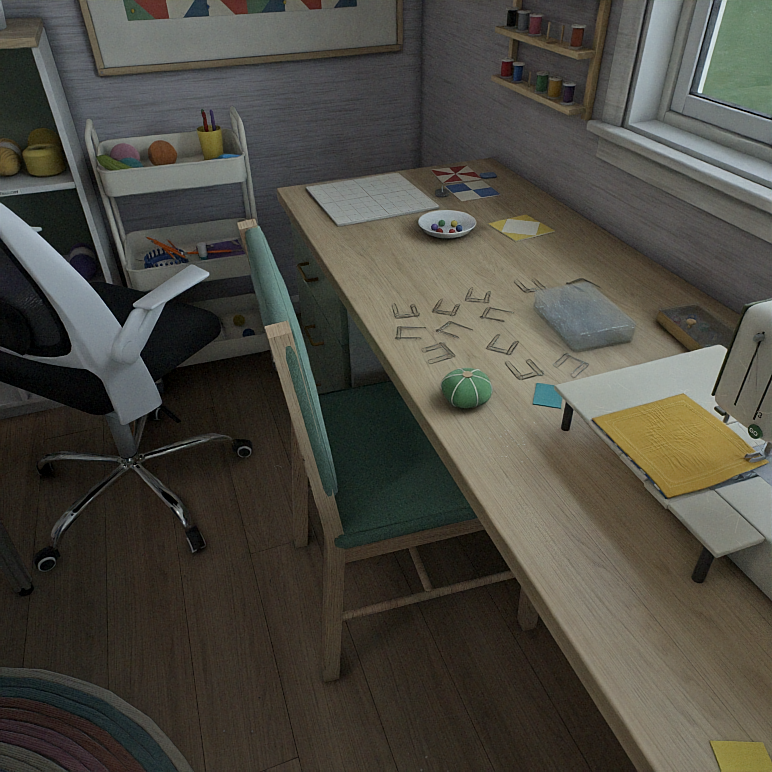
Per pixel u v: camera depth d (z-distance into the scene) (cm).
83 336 134.3
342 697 144.2
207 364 247.4
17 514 189.0
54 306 129.3
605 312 127.3
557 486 90.5
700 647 71.3
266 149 235.0
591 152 157.1
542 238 154.9
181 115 219.5
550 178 175.5
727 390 76.9
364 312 129.1
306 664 150.4
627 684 68.1
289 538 179.7
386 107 241.3
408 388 109.0
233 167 191.0
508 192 178.8
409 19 227.2
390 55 231.6
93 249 231.7
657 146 133.8
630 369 99.4
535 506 87.6
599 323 124.2
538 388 108.0
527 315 127.0
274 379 239.0
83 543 180.0
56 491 195.9
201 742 137.5
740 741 63.6
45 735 139.0
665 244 140.5
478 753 134.6
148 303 140.2
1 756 136.2
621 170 148.5
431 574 169.4
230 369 244.5
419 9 226.5
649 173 138.7
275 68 221.3
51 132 200.6
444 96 224.8
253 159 235.4
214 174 190.5
